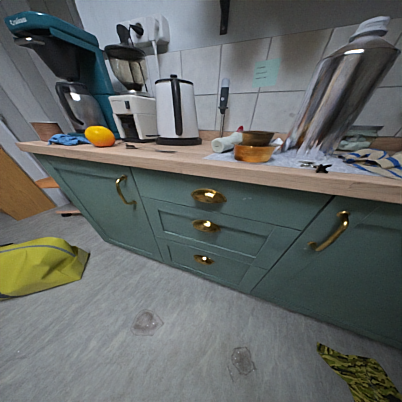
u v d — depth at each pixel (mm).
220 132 617
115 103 513
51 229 1286
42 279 729
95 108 567
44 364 578
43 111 1309
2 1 996
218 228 470
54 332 665
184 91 445
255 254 509
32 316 717
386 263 345
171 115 476
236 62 497
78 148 457
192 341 645
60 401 502
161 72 593
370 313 495
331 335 670
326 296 522
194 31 492
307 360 598
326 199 290
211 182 364
